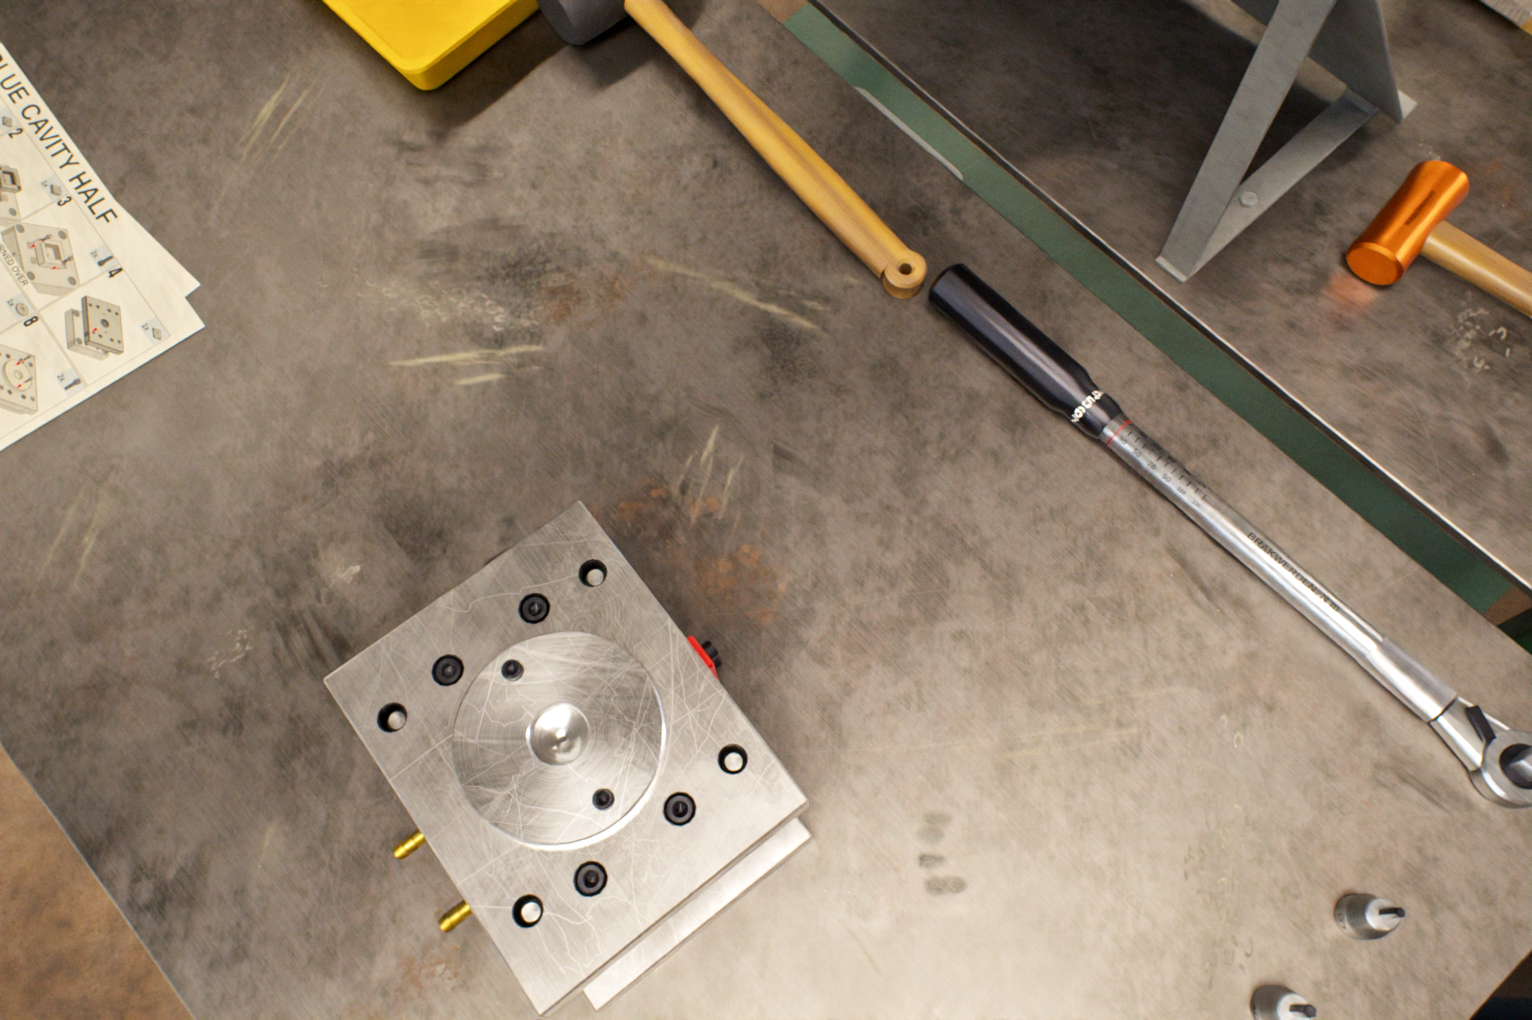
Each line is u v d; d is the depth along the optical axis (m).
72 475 0.862
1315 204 0.872
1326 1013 0.721
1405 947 0.731
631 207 0.918
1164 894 0.744
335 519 0.844
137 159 0.946
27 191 0.939
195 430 0.870
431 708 0.625
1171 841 0.754
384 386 0.876
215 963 0.753
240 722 0.800
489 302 0.894
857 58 1.729
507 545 0.833
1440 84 0.900
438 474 0.852
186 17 0.989
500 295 0.897
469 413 0.867
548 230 0.914
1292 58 0.662
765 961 0.740
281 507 0.849
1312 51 0.864
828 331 0.878
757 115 0.905
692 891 0.591
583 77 0.958
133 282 0.910
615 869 0.596
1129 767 0.769
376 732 0.622
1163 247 0.851
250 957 0.753
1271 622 0.796
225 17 0.987
